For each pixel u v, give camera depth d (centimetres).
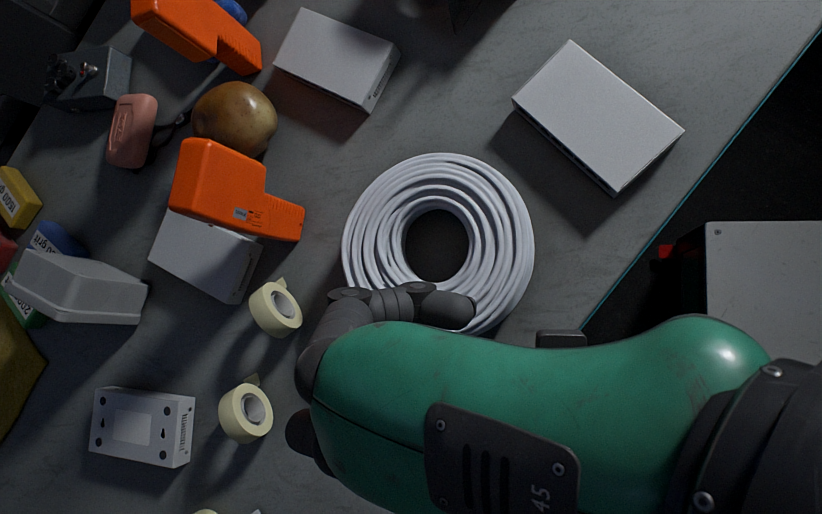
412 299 22.8
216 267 49.8
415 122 46.7
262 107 47.1
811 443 7.3
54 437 58.0
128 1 62.3
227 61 50.8
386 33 49.0
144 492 52.6
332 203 48.8
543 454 10.5
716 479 8.1
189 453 51.0
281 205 45.3
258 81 53.8
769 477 7.4
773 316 82.8
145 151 55.8
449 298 22.3
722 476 8.0
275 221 44.8
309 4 52.6
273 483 47.5
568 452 10.2
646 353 10.4
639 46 40.5
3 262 63.4
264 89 53.3
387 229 40.9
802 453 7.3
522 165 42.7
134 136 54.8
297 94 51.8
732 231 86.2
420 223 45.4
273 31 53.8
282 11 53.7
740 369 9.3
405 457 12.9
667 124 36.9
